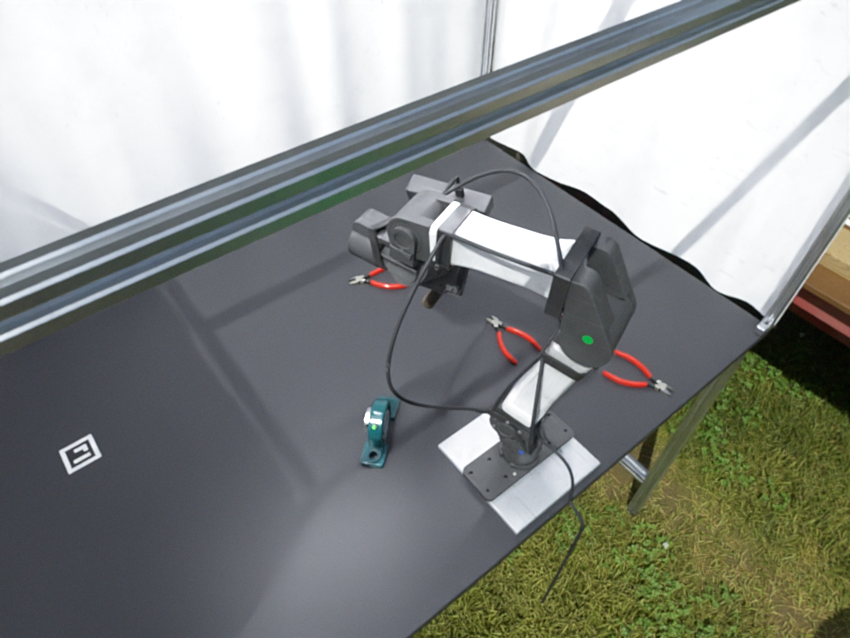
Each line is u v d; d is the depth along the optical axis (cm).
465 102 25.4
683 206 125.5
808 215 105.6
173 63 105.7
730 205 117.4
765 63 99.7
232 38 107.8
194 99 112.5
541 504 93.5
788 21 93.9
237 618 82.9
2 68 90.1
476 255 69.8
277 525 91.9
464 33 142.5
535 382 80.0
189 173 120.3
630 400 107.7
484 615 165.9
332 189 23.3
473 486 95.2
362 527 91.8
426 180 84.7
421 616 83.4
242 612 83.5
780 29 95.4
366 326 118.9
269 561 88.2
